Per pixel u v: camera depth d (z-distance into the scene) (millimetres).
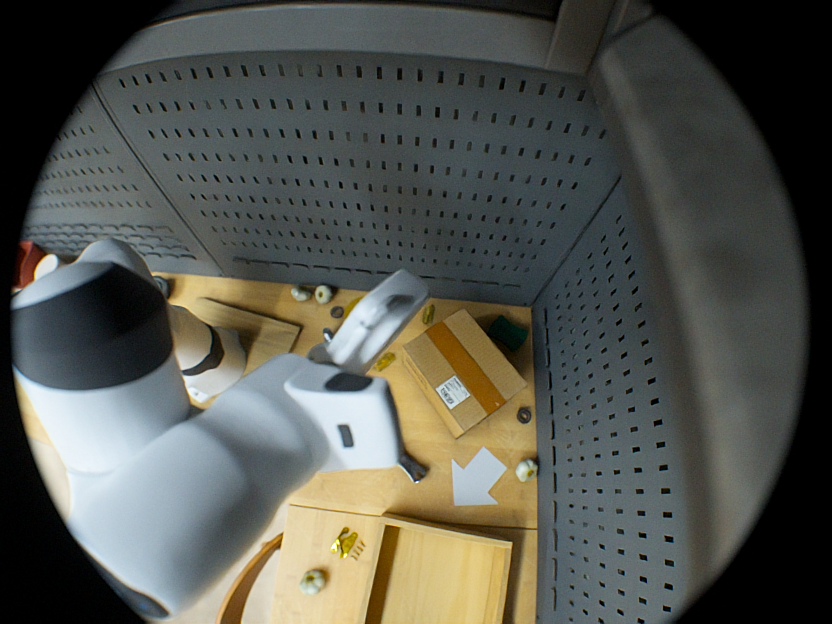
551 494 657
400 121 477
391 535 677
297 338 867
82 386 159
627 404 453
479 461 758
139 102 457
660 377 392
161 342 198
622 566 400
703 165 93
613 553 426
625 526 413
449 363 728
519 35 204
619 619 374
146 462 163
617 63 132
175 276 942
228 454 180
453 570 651
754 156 80
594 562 467
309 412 225
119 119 483
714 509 96
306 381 231
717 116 92
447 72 407
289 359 252
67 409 160
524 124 460
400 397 815
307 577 630
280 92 447
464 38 211
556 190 559
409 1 199
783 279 69
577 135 463
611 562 426
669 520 337
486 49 215
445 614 616
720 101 92
